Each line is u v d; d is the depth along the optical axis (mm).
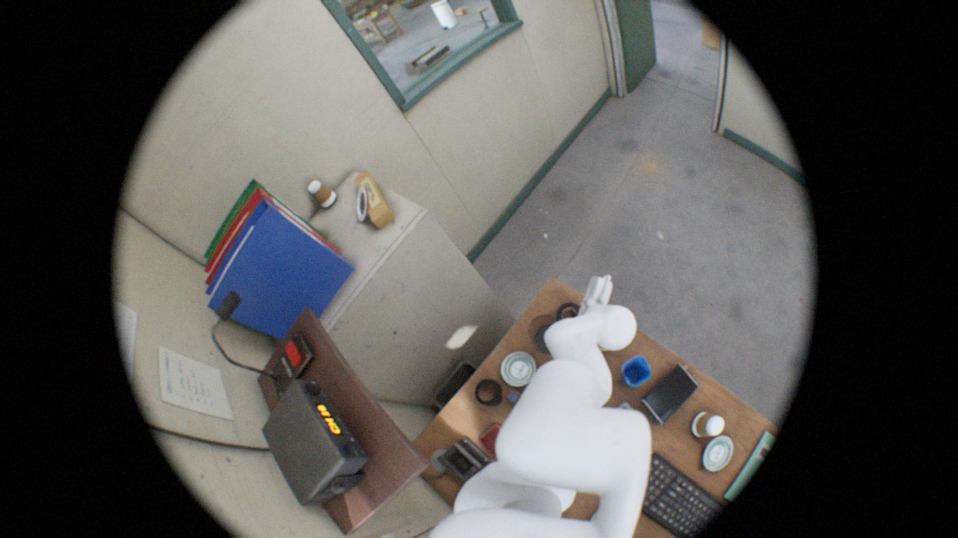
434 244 886
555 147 1948
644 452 185
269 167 832
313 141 902
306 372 548
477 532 179
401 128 1122
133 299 360
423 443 809
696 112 1731
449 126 1278
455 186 1501
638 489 164
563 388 279
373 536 409
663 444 563
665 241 1487
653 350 685
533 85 1488
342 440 389
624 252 1567
